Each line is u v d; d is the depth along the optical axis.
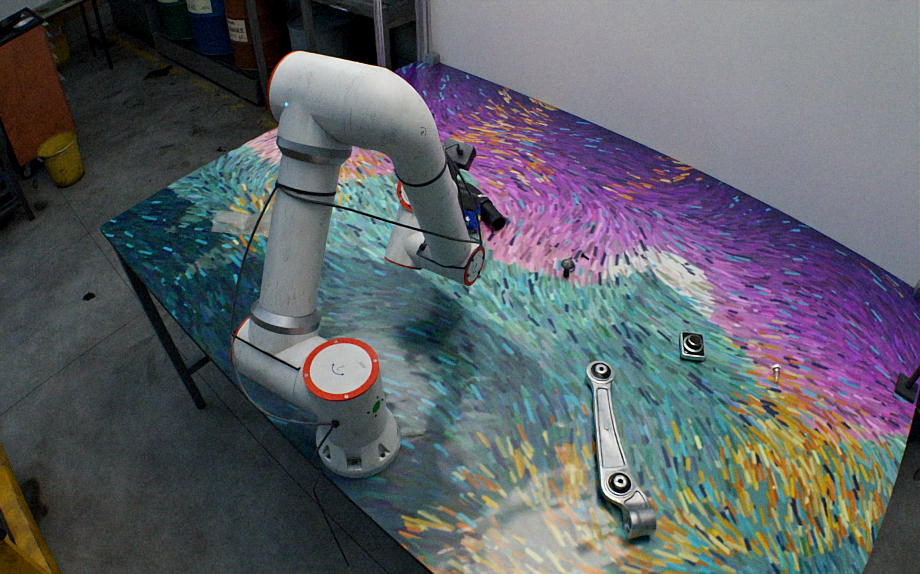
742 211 1.497
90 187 3.074
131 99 3.856
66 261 2.624
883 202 1.256
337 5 2.635
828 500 0.908
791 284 1.301
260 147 1.713
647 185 1.570
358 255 1.371
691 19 1.387
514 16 1.773
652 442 1.020
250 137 3.375
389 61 2.606
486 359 1.159
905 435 0.984
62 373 2.137
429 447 1.021
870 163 1.235
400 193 1.122
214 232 1.436
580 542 0.893
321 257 0.907
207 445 1.945
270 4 3.349
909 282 1.294
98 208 2.926
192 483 1.837
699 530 0.895
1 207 2.705
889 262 1.319
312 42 2.913
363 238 1.413
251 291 1.289
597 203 1.510
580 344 1.183
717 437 1.021
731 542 0.874
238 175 1.611
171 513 1.752
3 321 2.331
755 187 1.524
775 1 1.198
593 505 0.938
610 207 1.499
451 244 1.024
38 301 2.427
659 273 1.327
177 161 3.220
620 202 1.514
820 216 1.418
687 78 1.494
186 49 3.959
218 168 1.640
